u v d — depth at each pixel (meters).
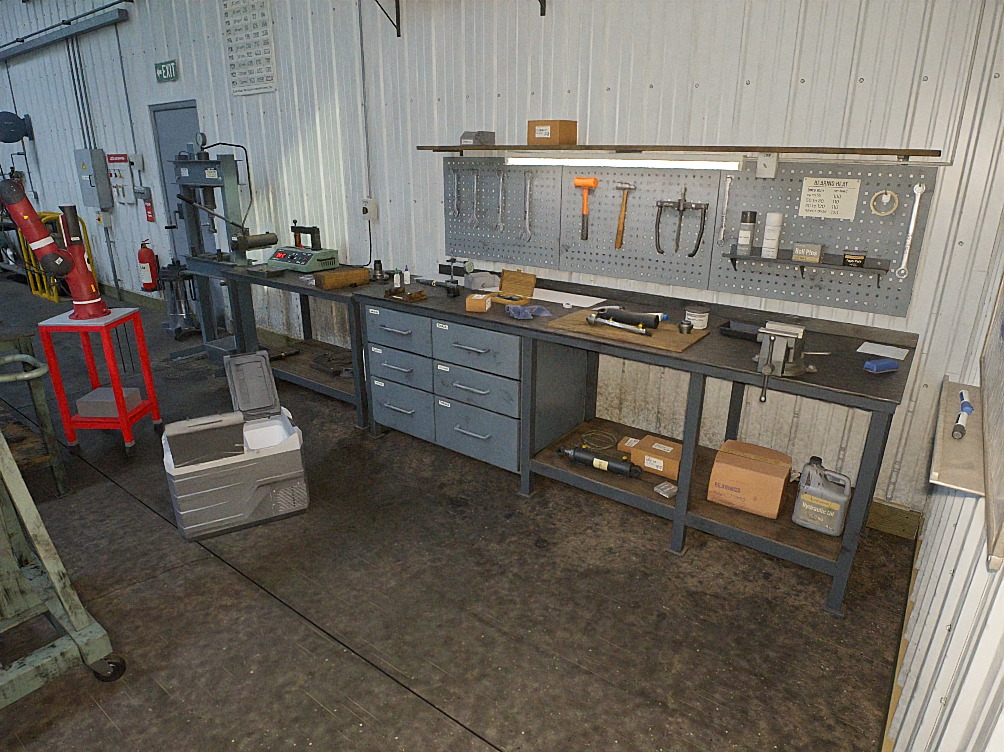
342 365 4.344
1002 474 0.906
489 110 3.481
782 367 2.044
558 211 3.327
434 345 3.169
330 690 1.961
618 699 1.936
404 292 3.368
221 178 4.432
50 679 1.800
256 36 4.473
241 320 4.436
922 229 2.368
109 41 5.833
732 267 2.857
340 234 4.539
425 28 3.586
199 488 2.638
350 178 4.311
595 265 3.284
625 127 3.036
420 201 3.975
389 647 2.141
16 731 1.775
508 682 2.000
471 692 1.961
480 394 3.069
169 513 2.923
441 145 3.754
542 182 3.337
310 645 2.144
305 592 2.407
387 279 3.931
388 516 2.924
